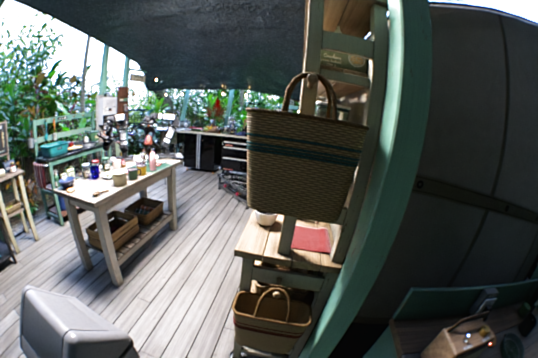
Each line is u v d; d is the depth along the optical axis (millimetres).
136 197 3163
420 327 461
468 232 600
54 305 459
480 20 297
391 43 384
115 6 1536
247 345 818
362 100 913
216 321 1394
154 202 2298
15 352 581
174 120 2224
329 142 480
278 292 718
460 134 511
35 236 1701
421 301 471
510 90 352
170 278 1739
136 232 1850
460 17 341
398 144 412
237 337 812
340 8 522
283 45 2442
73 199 1215
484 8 245
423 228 657
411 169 421
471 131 490
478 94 433
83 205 1306
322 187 523
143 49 2780
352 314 594
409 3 281
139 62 3306
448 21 373
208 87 4794
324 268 721
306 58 539
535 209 424
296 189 540
